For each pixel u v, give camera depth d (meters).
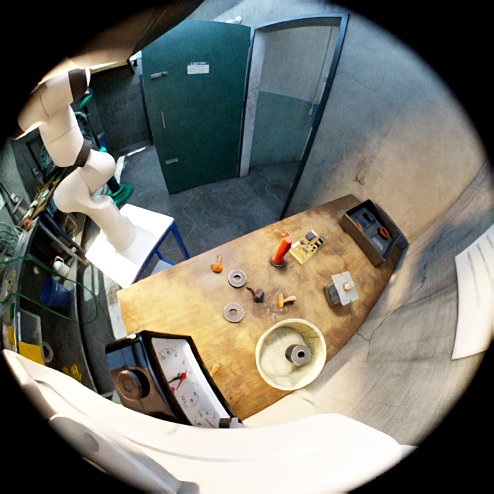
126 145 3.035
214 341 0.361
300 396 0.253
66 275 0.886
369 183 0.711
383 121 0.415
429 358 0.077
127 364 0.064
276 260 0.481
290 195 1.439
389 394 0.092
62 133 0.115
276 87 1.301
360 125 0.554
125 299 0.382
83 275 1.143
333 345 0.366
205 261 0.484
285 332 0.384
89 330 0.871
